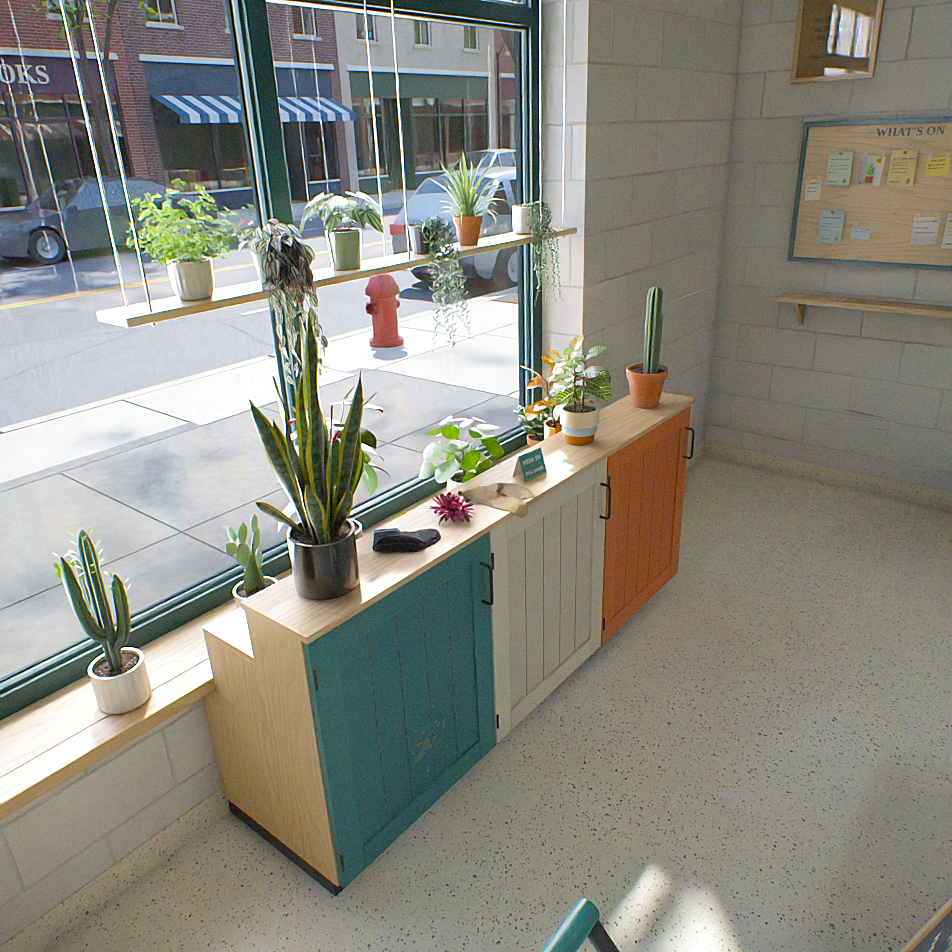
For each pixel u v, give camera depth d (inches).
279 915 77.90
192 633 87.24
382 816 79.75
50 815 72.79
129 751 77.95
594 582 105.37
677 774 92.93
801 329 158.67
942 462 150.37
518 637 93.22
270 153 83.86
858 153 141.19
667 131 134.22
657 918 76.09
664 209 139.82
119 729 73.23
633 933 74.76
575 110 115.16
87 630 71.36
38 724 74.29
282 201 86.40
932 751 94.78
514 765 95.23
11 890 71.45
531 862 82.47
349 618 68.50
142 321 68.62
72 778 73.69
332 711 69.54
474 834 86.05
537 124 118.48
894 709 101.77
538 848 84.05
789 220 153.15
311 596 68.82
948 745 95.59
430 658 79.99
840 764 93.42
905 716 100.50
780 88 146.35
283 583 72.12
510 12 108.16
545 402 110.73
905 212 139.66
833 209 146.84
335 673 68.69
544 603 96.34
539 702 100.80
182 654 83.70
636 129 126.15
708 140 147.22
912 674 108.04
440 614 79.60
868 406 155.49
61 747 71.30
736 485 166.87
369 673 72.85
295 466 65.00
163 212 70.64
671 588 130.51
